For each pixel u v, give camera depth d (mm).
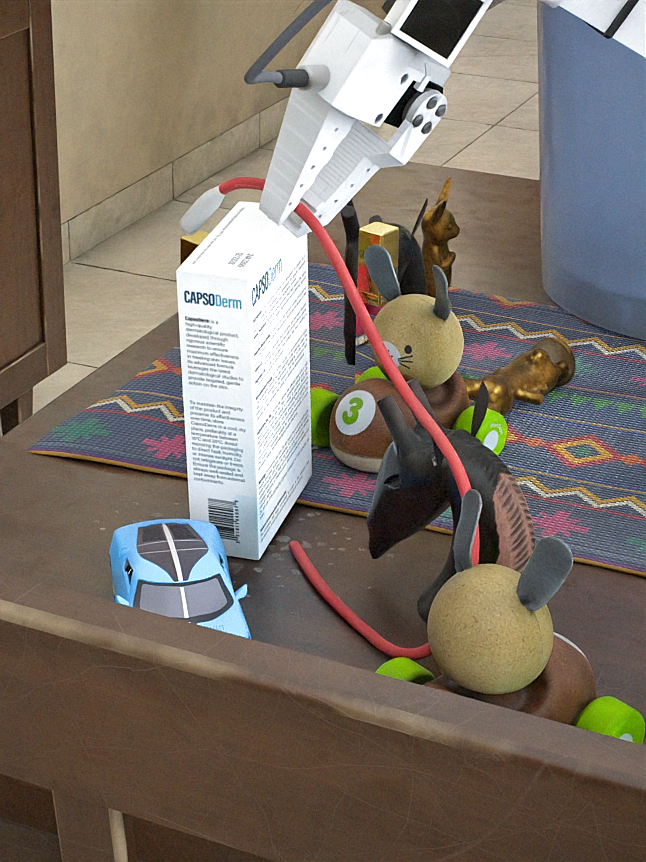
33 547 935
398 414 859
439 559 931
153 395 1096
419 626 874
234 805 557
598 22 826
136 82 3570
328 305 1229
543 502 982
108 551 933
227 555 930
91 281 3377
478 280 1282
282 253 895
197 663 538
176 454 1026
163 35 3633
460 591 739
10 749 591
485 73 4736
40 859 850
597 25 827
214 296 862
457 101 4497
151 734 558
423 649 820
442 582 872
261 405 896
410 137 853
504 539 846
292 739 533
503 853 518
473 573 744
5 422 2741
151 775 567
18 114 2499
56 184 2608
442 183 1474
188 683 540
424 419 823
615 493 995
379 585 907
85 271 3422
